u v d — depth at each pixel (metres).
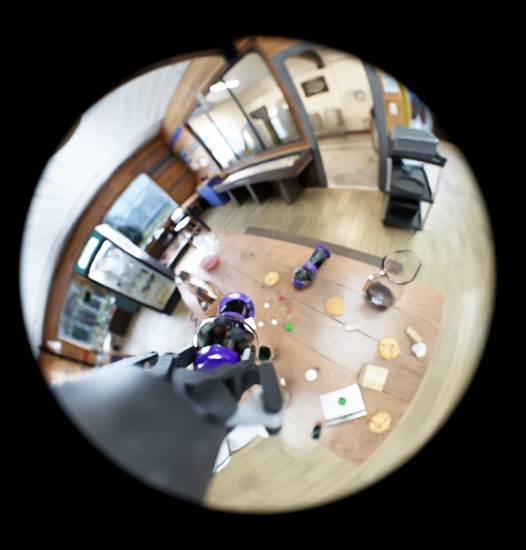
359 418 0.284
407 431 0.326
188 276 1.326
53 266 1.456
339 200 1.805
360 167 1.939
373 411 0.273
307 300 0.634
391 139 0.711
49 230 0.883
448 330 0.504
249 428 0.336
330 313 0.535
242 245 1.105
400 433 0.352
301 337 0.563
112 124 0.816
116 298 3.155
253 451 0.768
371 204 1.478
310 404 0.399
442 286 0.666
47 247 0.987
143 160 2.705
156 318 2.831
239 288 0.890
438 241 0.800
